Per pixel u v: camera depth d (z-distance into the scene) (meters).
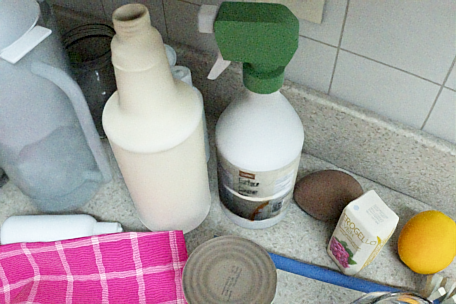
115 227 0.422
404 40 0.348
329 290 0.410
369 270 0.421
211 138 0.539
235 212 0.438
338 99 0.439
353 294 0.406
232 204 0.428
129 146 0.320
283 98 0.354
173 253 0.421
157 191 0.369
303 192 0.436
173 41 0.509
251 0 0.404
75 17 0.558
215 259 0.327
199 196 0.410
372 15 0.347
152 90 0.301
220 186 0.431
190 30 0.481
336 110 0.437
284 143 0.354
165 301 0.403
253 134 0.347
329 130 0.465
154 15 0.493
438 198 0.449
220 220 0.465
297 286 0.414
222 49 0.299
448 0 0.298
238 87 0.493
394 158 0.442
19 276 0.416
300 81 0.452
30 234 0.407
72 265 0.411
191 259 0.327
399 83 0.384
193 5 0.449
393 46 0.358
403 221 0.456
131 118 0.321
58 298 0.400
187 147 0.340
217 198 0.483
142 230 0.459
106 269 0.410
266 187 0.385
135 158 0.331
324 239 0.446
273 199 0.407
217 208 0.475
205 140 0.475
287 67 0.447
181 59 0.508
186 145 0.337
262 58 0.299
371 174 0.481
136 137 0.320
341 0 0.353
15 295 0.406
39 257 0.411
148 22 0.271
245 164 0.361
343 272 0.416
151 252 0.417
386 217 0.347
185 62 0.509
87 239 0.405
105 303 0.403
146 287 0.412
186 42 0.500
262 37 0.284
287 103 0.357
